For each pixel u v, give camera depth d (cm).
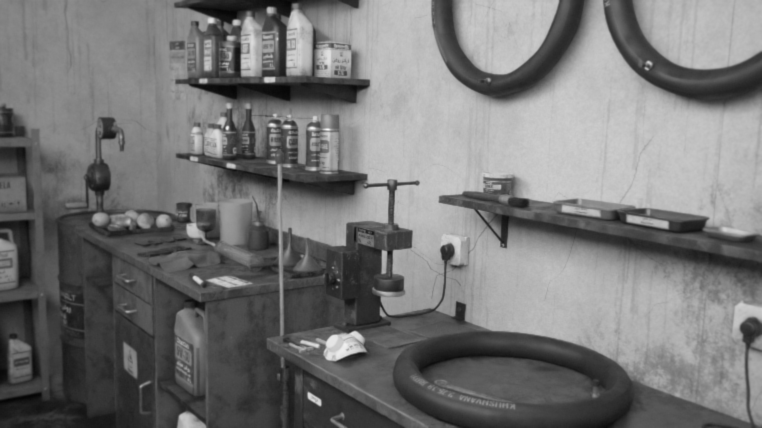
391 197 197.3
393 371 167.2
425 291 236.5
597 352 176.6
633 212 163.6
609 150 178.0
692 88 151.8
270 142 285.4
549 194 193.6
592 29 179.6
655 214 164.2
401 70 238.7
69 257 354.0
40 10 371.1
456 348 185.5
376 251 209.0
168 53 392.6
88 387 343.6
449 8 212.5
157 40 403.7
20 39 367.5
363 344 188.8
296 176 245.8
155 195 419.2
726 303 157.3
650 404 162.5
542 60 182.7
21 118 372.6
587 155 183.2
